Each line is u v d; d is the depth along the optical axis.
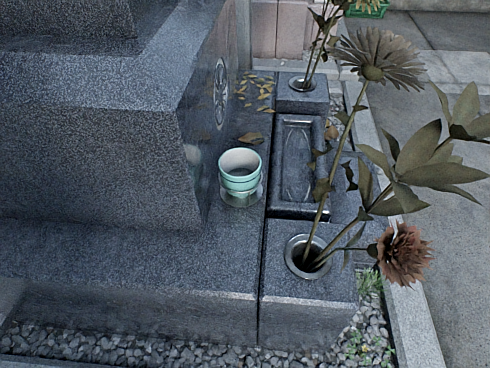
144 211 0.445
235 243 0.466
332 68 1.342
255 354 0.605
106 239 0.470
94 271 0.434
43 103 0.311
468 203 1.027
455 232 0.948
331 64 1.368
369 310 0.664
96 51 0.320
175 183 0.389
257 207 0.513
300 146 0.683
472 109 0.256
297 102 0.749
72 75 0.312
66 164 0.380
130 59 0.311
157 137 0.331
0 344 0.613
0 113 0.326
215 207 0.513
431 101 1.448
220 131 0.561
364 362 0.553
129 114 0.311
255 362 0.596
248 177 0.464
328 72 1.337
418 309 0.635
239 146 0.620
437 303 0.799
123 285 0.424
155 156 0.354
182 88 0.330
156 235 0.475
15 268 0.437
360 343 0.619
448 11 2.271
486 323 0.765
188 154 0.363
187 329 0.556
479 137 0.246
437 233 0.946
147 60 0.318
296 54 1.448
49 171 0.394
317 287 0.419
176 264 0.442
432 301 0.802
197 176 0.413
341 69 1.344
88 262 0.444
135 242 0.467
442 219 0.982
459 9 2.258
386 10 2.283
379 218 0.633
